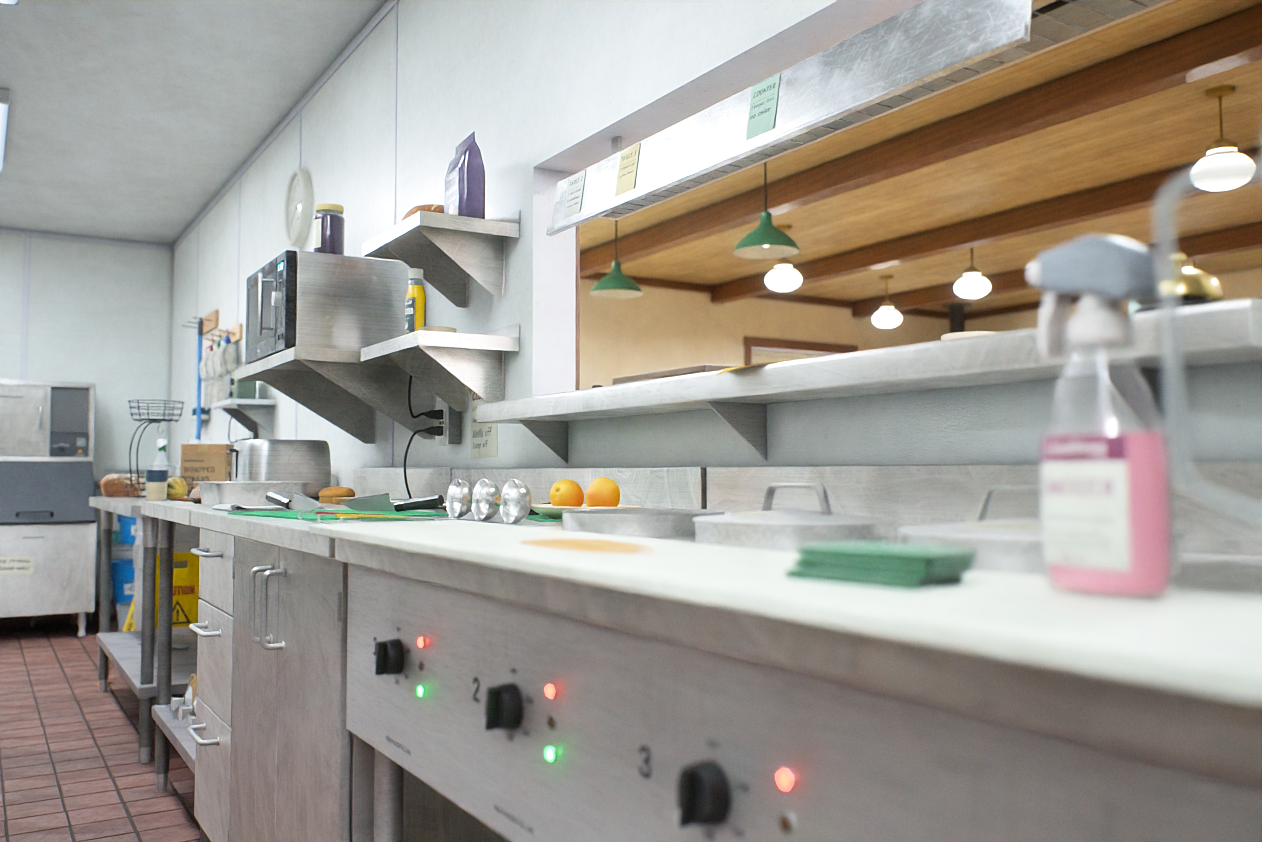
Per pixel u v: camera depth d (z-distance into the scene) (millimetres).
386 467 3499
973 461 1445
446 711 1238
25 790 3291
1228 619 541
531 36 2653
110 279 7241
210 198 6194
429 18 3268
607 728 926
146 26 3807
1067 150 5777
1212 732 457
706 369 5355
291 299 3019
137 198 6193
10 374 6903
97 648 5951
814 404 1722
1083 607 590
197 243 6638
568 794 983
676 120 2280
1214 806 475
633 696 892
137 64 4161
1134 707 488
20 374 6933
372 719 1462
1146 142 5638
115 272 7259
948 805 604
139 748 3792
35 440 6534
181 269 7157
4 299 6904
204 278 6417
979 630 515
